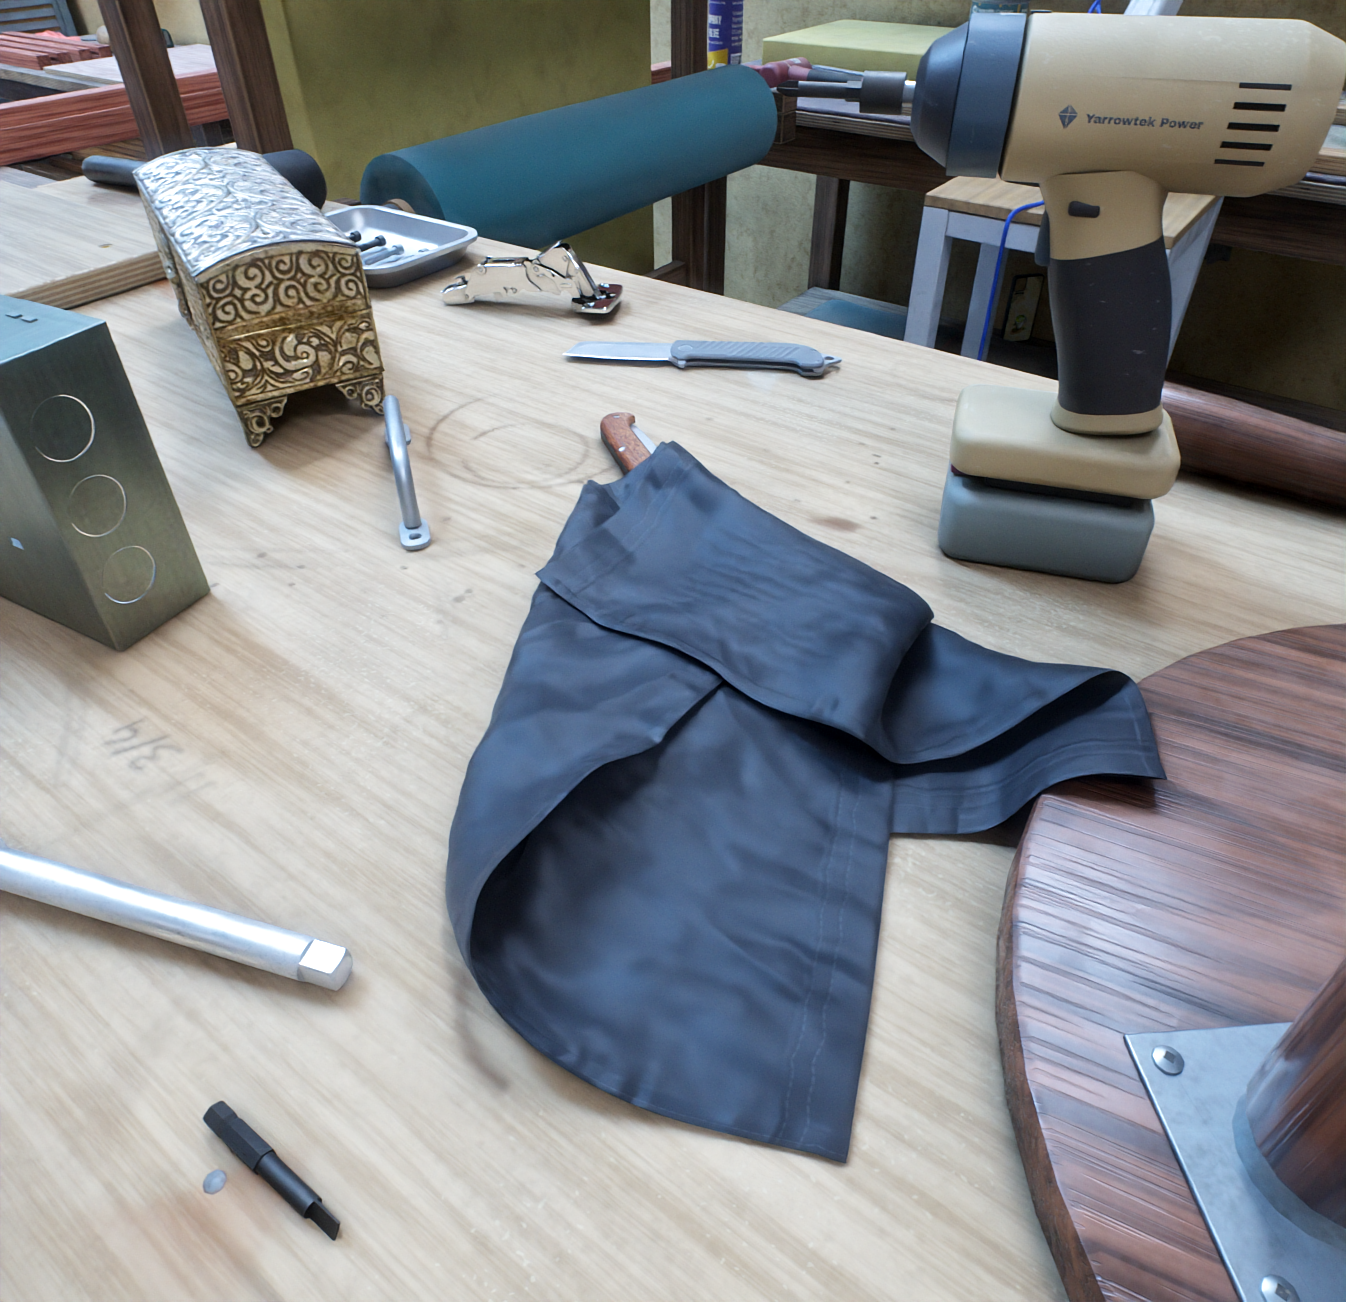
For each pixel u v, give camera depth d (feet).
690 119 4.358
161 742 1.205
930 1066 0.874
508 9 4.232
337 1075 0.873
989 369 2.039
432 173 3.399
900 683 1.241
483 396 1.960
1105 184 1.148
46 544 1.247
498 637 1.359
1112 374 1.294
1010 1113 0.824
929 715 1.194
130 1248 0.764
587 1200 0.789
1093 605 1.402
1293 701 1.136
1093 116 1.089
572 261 2.240
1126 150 1.106
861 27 6.819
